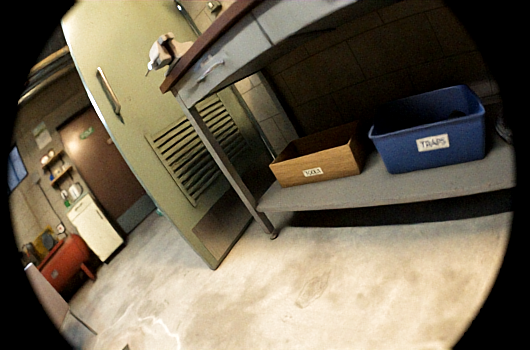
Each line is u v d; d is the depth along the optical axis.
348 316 0.567
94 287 1.906
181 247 1.655
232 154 1.412
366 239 0.801
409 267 0.577
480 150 0.438
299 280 0.818
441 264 0.497
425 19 0.606
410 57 0.775
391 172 0.704
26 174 1.874
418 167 0.626
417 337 0.367
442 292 0.423
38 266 1.550
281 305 0.751
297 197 0.957
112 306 1.331
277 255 1.023
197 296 1.033
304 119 1.355
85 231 2.191
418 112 0.765
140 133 0.994
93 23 0.781
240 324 0.753
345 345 0.483
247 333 0.697
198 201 1.177
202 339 0.751
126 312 1.174
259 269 1.000
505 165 0.356
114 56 0.902
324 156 0.877
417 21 0.639
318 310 0.650
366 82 0.995
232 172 1.023
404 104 0.791
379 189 0.690
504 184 0.334
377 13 0.733
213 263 1.160
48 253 1.880
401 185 0.636
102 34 0.836
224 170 1.019
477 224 0.486
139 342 0.852
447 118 0.684
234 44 0.591
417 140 0.572
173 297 1.116
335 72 1.060
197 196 1.178
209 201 1.227
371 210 0.918
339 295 0.658
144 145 1.003
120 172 3.053
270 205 1.027
